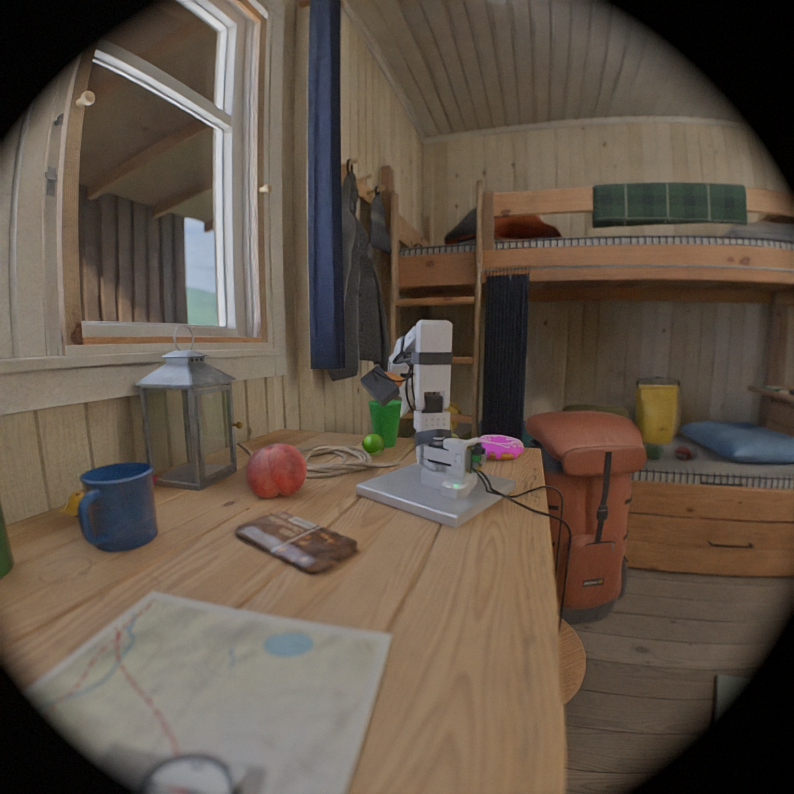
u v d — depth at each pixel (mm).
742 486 1487
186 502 602
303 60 1159
